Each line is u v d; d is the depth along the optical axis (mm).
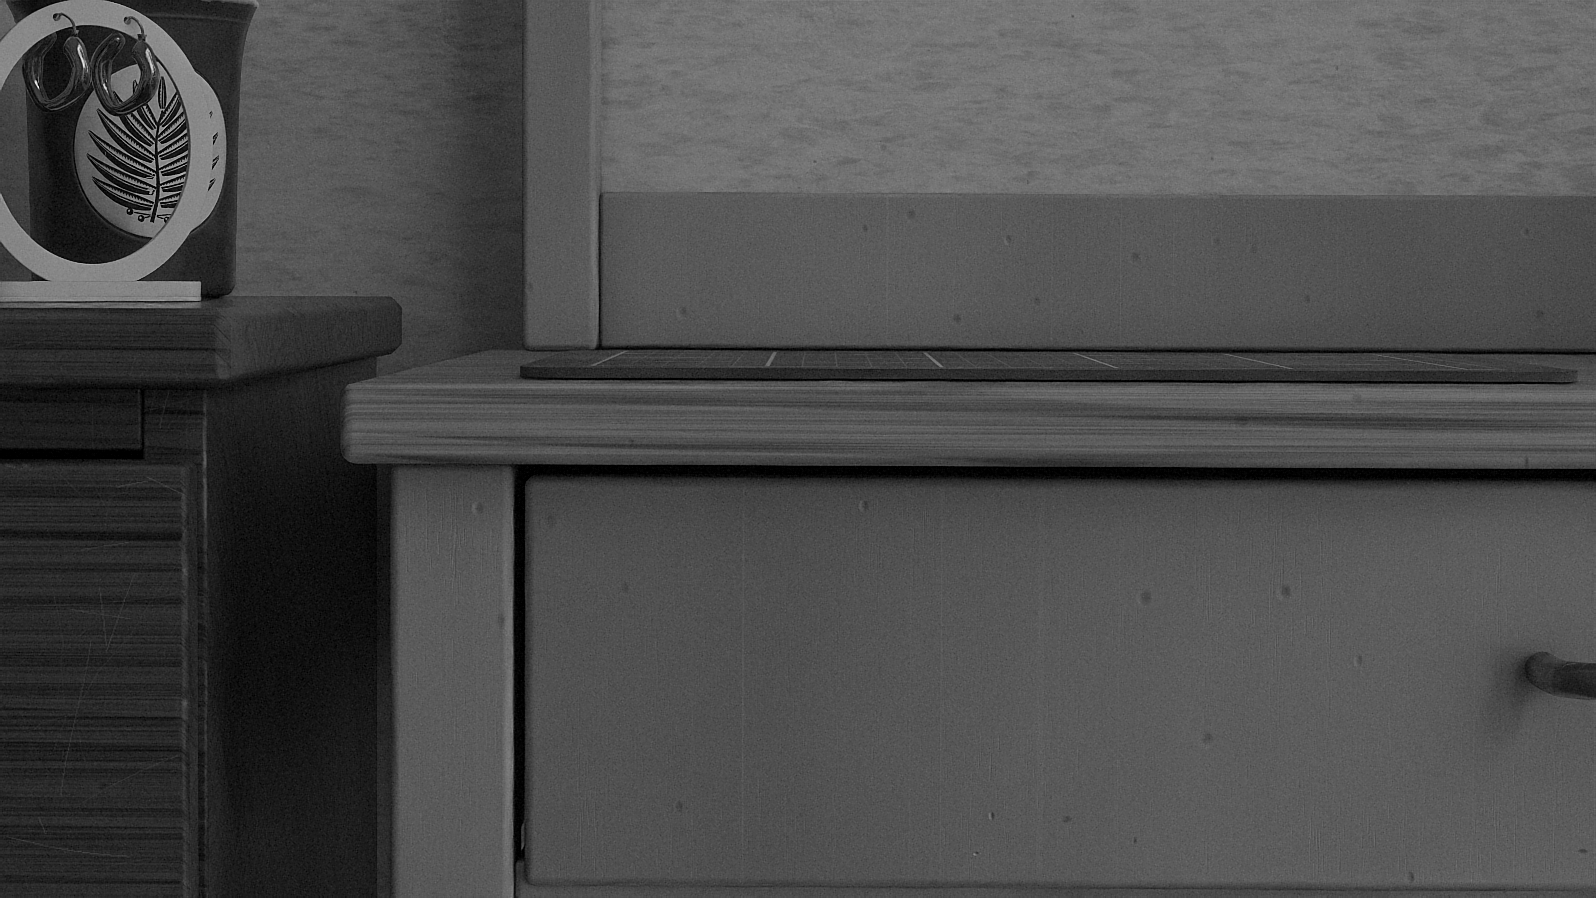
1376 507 1033
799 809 1038
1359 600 1034
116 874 1030
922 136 1446
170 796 1029
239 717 1105
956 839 1039
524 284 1402
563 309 1402
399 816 1037
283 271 1451
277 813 1182
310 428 1254
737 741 1038
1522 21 1442
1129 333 1419
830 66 1445
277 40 1447
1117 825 1038
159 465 1025
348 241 1450
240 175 1449
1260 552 1034
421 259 1450
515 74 1447
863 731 1037
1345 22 1443
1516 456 1016
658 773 1038
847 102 1446
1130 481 1034
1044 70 1445
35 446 1044
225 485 1077
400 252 1450
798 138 1447
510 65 1446
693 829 1039
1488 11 1442
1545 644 1034
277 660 1181
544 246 1401
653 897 1044
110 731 1028
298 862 1230
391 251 1450
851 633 1036
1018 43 1444
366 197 1449
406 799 1037
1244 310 1418
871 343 1420
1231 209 1416
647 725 1038
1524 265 1416
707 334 1420
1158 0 1443
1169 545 1034
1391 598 1034
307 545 1248
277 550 1180
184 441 1044
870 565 1035
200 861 1050
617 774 1038
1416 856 1038
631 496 1034
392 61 1447
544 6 1396
